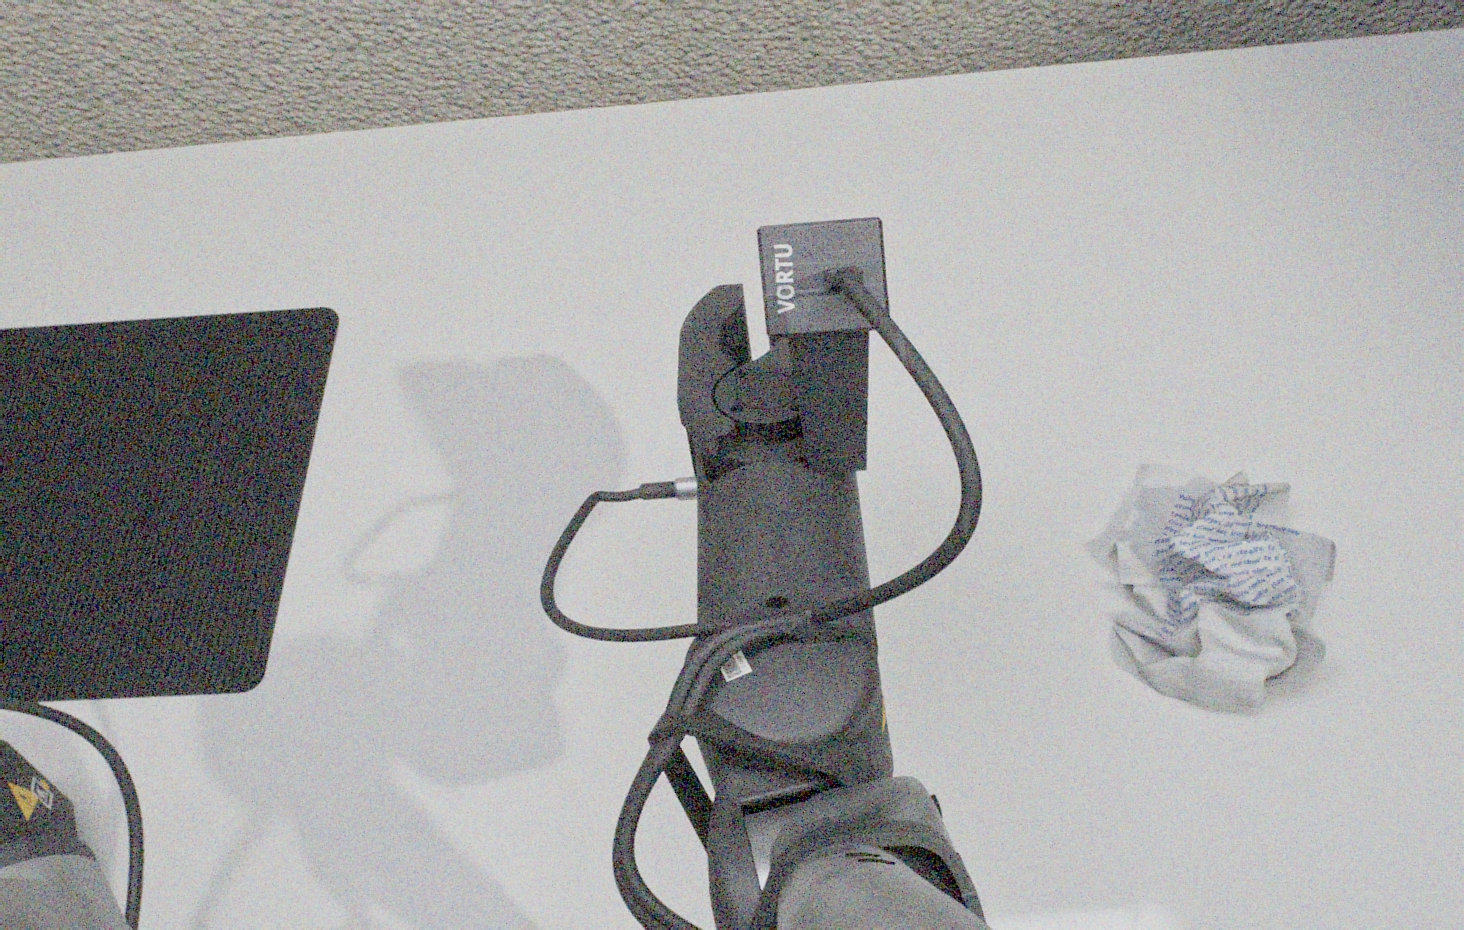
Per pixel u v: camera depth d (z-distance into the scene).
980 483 0.401
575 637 0.816
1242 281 0.921
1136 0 1.192
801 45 1.217
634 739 0.776
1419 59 1.025
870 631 0.497
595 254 0.994
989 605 0.802
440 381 0.940
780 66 1.236
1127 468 0.846
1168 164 0.989
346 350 0.964
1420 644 0.762
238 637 0.834
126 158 1.106
